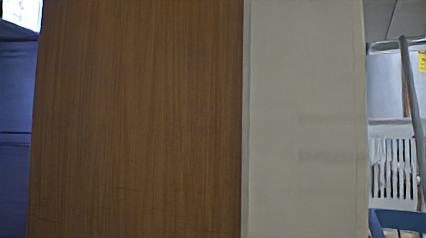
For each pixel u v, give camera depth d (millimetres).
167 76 510
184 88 492
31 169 670
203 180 462
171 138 496
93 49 600
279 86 351
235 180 438
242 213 368
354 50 324
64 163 613
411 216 618
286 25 354
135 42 550
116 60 568
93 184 569
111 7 587
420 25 1063
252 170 358
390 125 1419
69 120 616
